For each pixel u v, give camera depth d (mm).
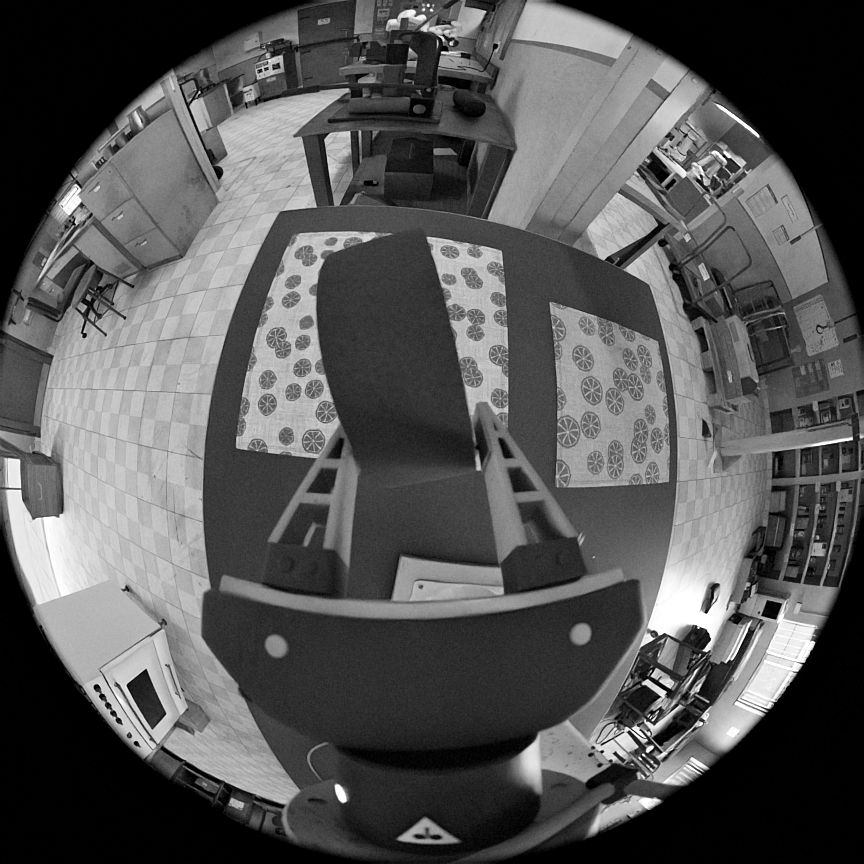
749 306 1684
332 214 333
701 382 1464
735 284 1542
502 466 87
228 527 261
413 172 755
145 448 904
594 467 332
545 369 340
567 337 351
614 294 385
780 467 1530
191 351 1009
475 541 300
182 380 986
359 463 98
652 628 1149
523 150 413
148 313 975
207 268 1067
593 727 269
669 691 672
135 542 807
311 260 317
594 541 320
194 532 908
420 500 298
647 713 714
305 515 76
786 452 1461
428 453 90
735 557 1389
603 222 1531
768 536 1409
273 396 289
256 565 261
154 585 792
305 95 1521
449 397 77
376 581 280
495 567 288
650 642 1015
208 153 786
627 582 54
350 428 81
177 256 1005
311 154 456
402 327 71
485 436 99
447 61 499
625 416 350
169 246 882
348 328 72
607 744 932
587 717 274
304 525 76
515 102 375
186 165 595
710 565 1297
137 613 602
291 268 312
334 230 329
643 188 535
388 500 294
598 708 280
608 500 330
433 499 300
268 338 296
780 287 931
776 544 1196
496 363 330
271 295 303
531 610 51
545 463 323
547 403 334
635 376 364
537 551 65
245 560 259
